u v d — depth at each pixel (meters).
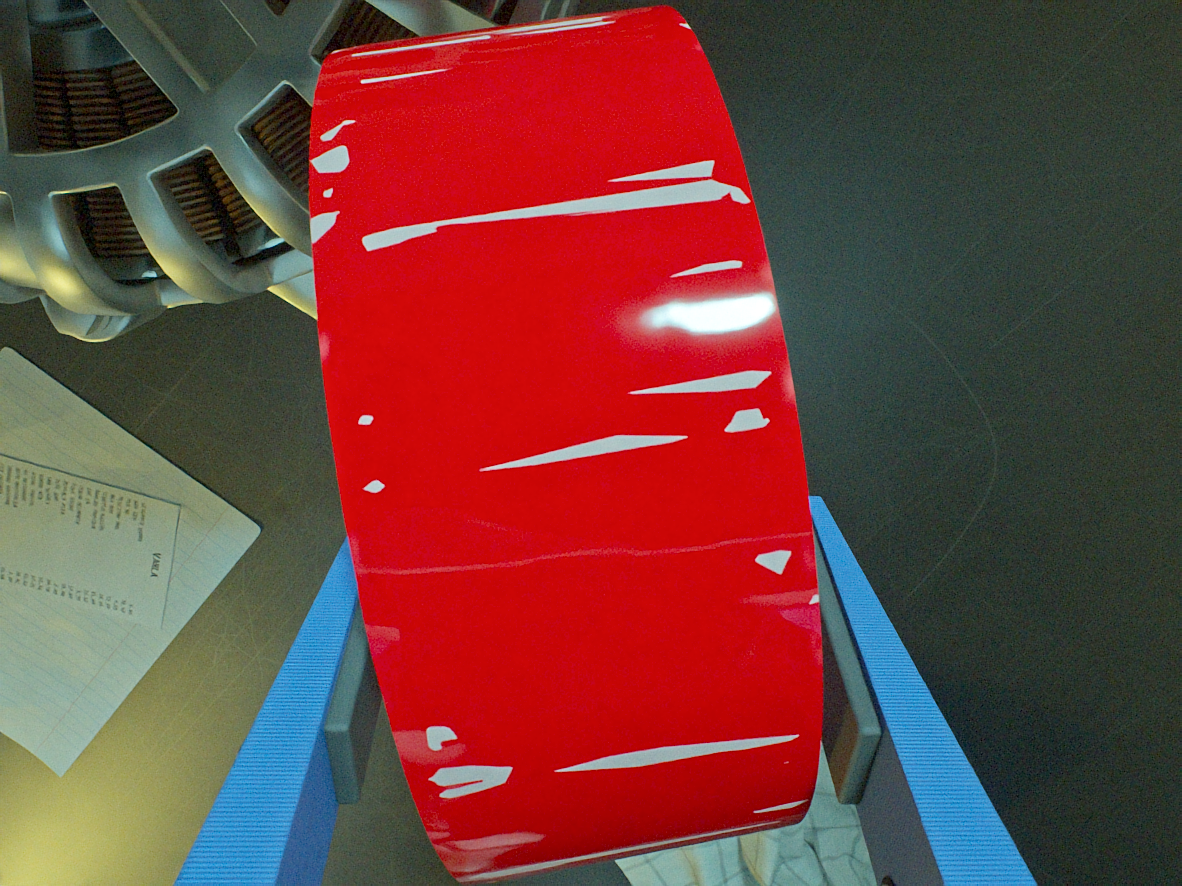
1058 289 0.418
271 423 0.455
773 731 0.082
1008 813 0.525
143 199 0.225
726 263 0.075
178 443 0.461
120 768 0.536
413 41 0.097
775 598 0.076
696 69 0.085
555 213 0.076
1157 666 0.487
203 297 0.249
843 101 0.393
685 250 0.075
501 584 0.073
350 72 0.089
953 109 0.392
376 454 0.072
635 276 0.075
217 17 0.213
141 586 0.490
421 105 0.083
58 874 0.568
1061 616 0.478
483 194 0.077
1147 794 0.516
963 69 0.387
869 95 0.392
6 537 0.482
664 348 0.073
